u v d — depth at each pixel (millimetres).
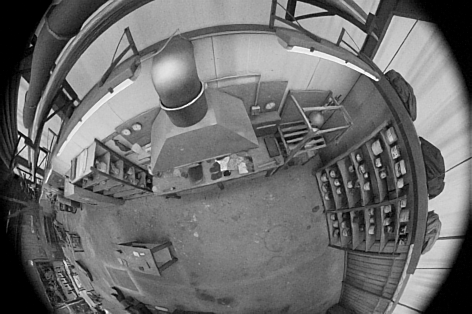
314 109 1278
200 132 948
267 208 2551
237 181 2544
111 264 1668
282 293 1784
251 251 2253
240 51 816
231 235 2374
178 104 719
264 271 2071
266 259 2177
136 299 1254
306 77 1176
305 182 2712
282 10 537
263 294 1816
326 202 2400
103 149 1217
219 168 1868
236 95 1267
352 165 1712
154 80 558
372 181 1326
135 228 2297
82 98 545
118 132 1101
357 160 1435
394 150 664
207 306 1635
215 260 2177
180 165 1108
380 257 690
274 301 1690
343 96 1565
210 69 925
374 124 1124
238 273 2068
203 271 2066
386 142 783
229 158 1925
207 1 414
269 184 2711
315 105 1687
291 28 743
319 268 1958
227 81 1097
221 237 2358
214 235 2369
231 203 2590
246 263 2156
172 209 2520
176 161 1070
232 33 627
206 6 465
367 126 1293
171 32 614
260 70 1042
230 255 2224
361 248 1463
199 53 749
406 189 489
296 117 1923
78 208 2036
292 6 381
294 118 1940
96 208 2309
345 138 1913
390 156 724
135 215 2412
